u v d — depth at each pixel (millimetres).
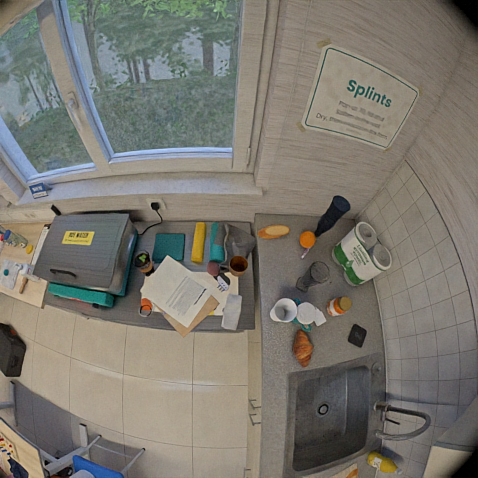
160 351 1332
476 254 245
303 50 320
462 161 270
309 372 584
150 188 784
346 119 484
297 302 661
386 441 326
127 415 1006
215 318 763
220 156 748
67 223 785
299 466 377
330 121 503
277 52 357
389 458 226
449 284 343
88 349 1259
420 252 497
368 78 339
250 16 281
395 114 410
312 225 930
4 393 706
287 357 622
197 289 814
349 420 537
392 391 458
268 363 613
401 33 167
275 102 474
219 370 1280
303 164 682
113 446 806
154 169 816
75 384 1062
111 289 684
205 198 876
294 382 568
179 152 756
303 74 383
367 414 456
